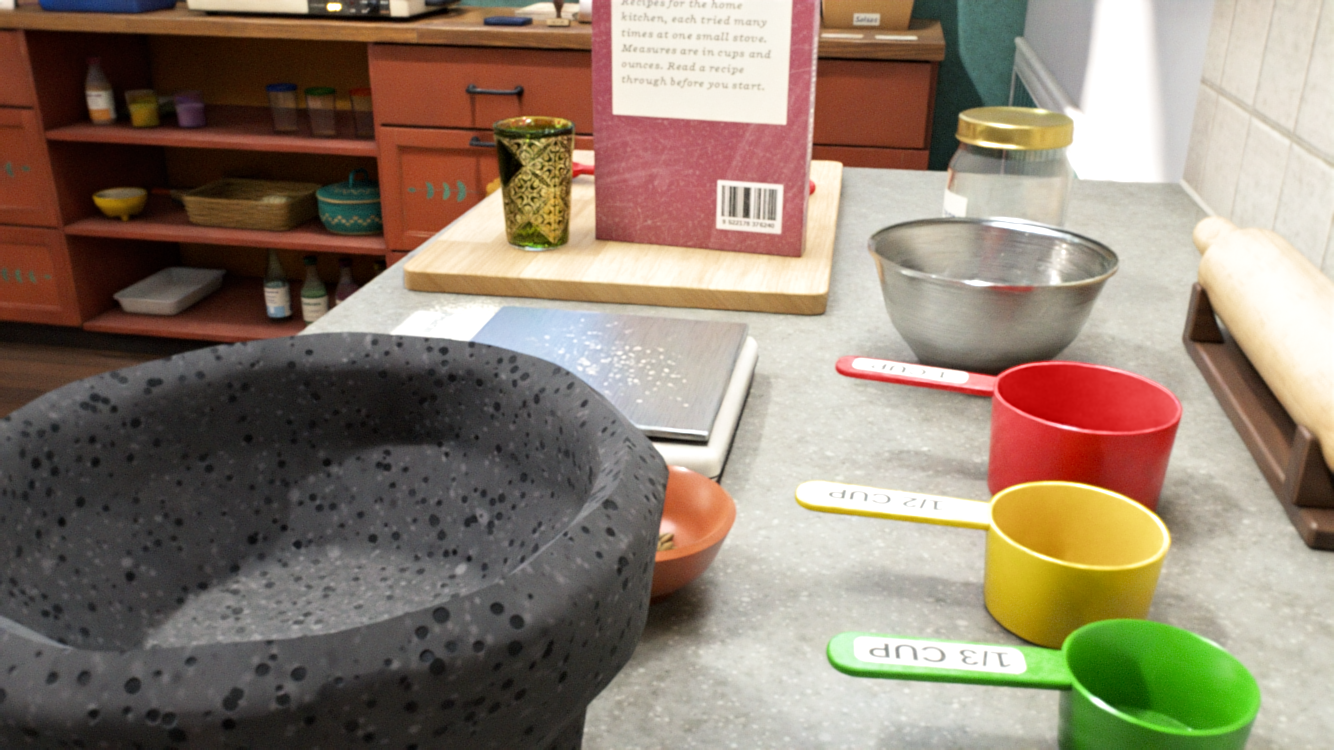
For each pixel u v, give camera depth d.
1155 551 0.450
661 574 0.438
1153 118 1.350
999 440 0.534
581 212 0.969
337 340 0.400
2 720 0.232
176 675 0.232
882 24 2.594
